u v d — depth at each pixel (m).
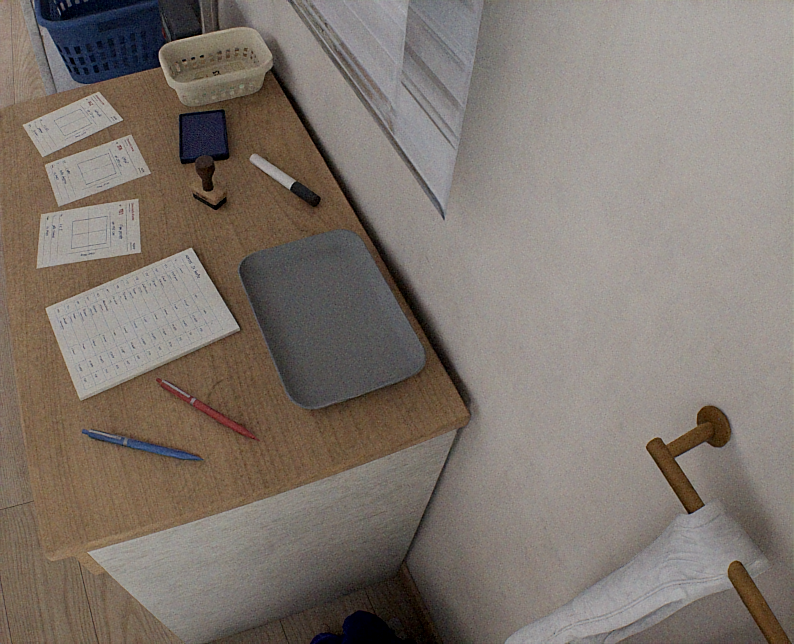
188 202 0.982
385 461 0.798
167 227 0.949
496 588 0.857
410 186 0.797
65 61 1.674
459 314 0.760
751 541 0.339
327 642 1.185
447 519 0.986
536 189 0.545
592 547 0.587
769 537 0.361
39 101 1.152
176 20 1.308
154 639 1.257
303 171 1.025
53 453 0.718
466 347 0.764
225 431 0.744
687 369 0.417
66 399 0.765
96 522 0.666
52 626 1.260
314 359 0.803
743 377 0.367
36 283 0.880
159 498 0.688
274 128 1.093
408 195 0.810
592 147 0.460
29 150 1.063
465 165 0.653
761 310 0.343
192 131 1.072
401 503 0.955
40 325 0.835
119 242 0.930
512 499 0.741
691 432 0.391
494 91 0.565
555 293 0.558
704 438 0.389
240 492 0.695
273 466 0.716
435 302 0.818
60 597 1.305
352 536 0.995
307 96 1.093
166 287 0.870
